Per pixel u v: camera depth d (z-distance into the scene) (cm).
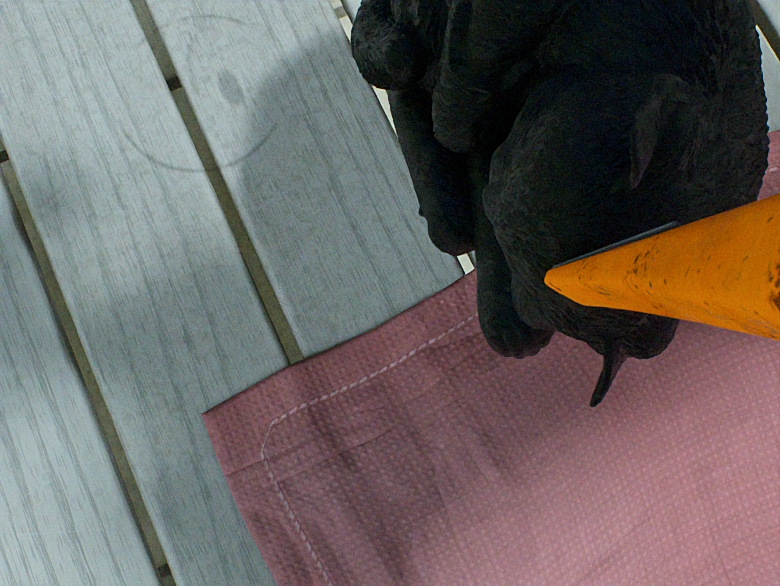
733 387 48.3
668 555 46.6
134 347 50.1
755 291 24.3
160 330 50.3
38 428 49.4
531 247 35.6
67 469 48.8
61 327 51.0
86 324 50.5
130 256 51.2
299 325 50.1
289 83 53.1
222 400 49.3
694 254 27.1
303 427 48.5
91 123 53.0
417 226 51.0
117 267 51.1
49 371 50.0
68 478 48.7
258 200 51.7
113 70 53.7
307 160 52.1
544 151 35.1
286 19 54.0
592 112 34.9
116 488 48.6
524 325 39.0
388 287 50.3
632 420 48.1
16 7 54.8
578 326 36.7
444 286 50.3
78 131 53.0
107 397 49.6
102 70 53.7
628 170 34.1
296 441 48.5
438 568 46.9
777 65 52.4
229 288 50.7
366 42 42.4
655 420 48.1
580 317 36.3
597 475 47.6
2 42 54.4
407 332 49.4
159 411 49.3
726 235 26.2
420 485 47.9
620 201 34.3
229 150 52.4
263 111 52.8
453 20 38.6
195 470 48.6
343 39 53.6
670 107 34.1
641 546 46.7
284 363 49.7
